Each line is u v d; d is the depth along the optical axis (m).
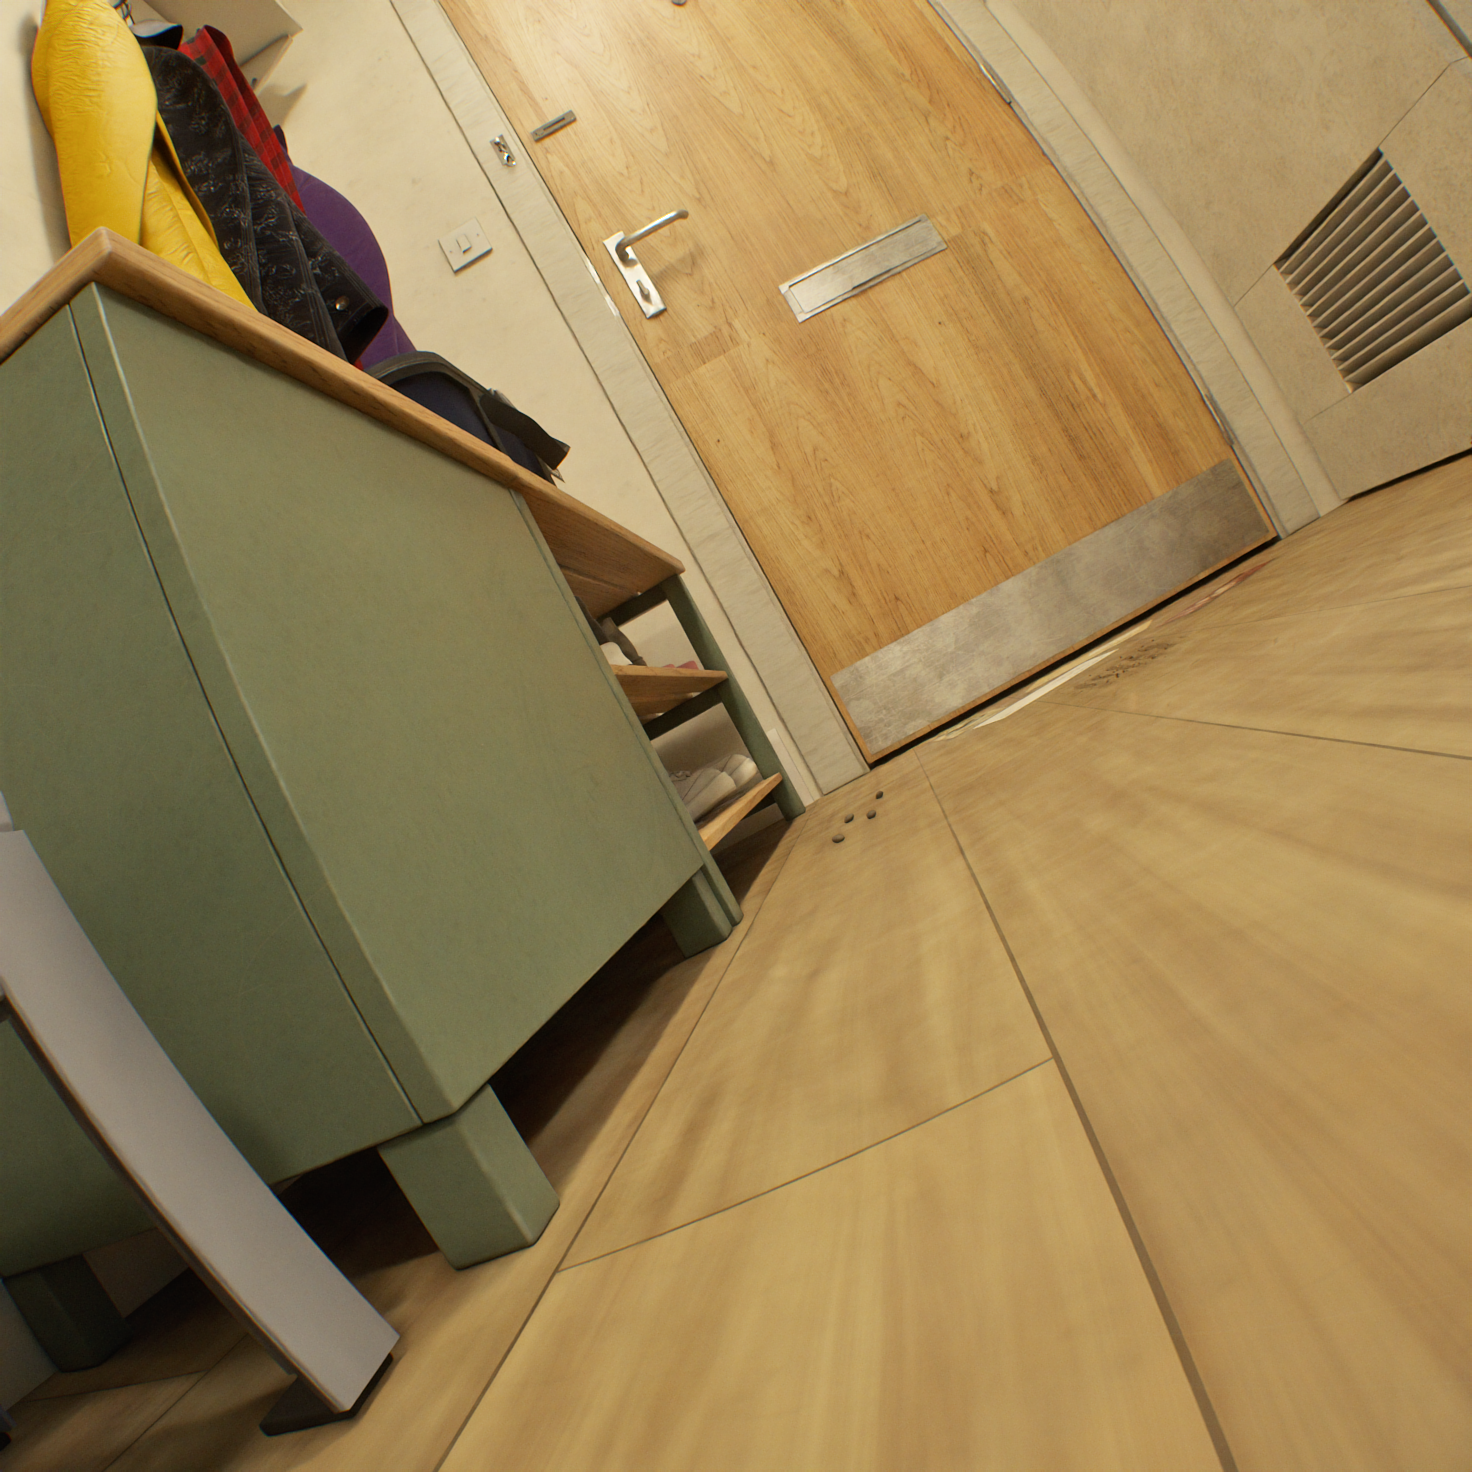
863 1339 0.214
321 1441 0.260
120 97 1.027
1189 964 0.328
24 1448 0.309
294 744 0.403
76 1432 0.318
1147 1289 0.178
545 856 0.602
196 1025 0.387
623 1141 0.467
